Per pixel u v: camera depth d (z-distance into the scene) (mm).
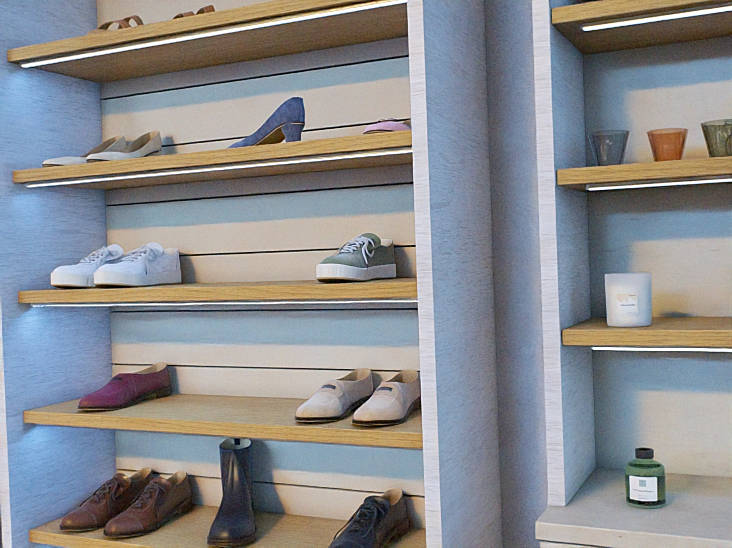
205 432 1805
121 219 2266
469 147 1735
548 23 1498
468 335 1699
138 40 1859
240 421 1786
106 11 2264
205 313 2163
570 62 1649
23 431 2023
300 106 1766
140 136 2143
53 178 1959
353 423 1678
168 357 2216
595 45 1676
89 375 2222
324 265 1684
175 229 2194
